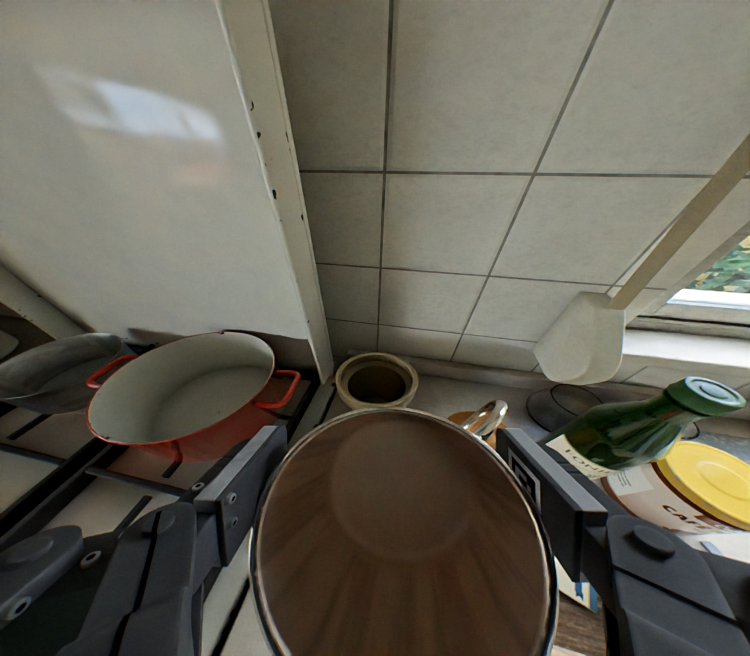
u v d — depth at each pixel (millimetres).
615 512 55
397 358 387
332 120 249
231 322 436
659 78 191
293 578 72
